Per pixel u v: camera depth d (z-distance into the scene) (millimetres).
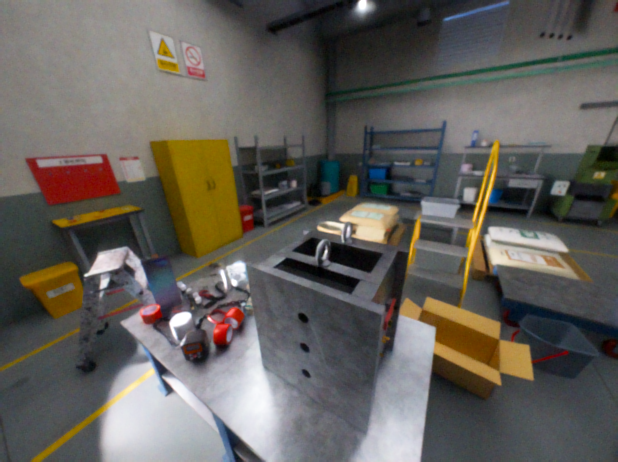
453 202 3351
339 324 650
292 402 872
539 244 2640
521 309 1826
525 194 4797
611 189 3727
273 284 756
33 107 2055
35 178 2131
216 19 3312
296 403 869
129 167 2748
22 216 2116
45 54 2057
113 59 2449
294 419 819
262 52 4132
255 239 3868
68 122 2254
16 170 2039
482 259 2732
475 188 5052
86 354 1659
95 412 1415
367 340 612
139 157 2817
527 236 2764
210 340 1094
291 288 712
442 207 3183
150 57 2725
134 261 1968
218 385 943
